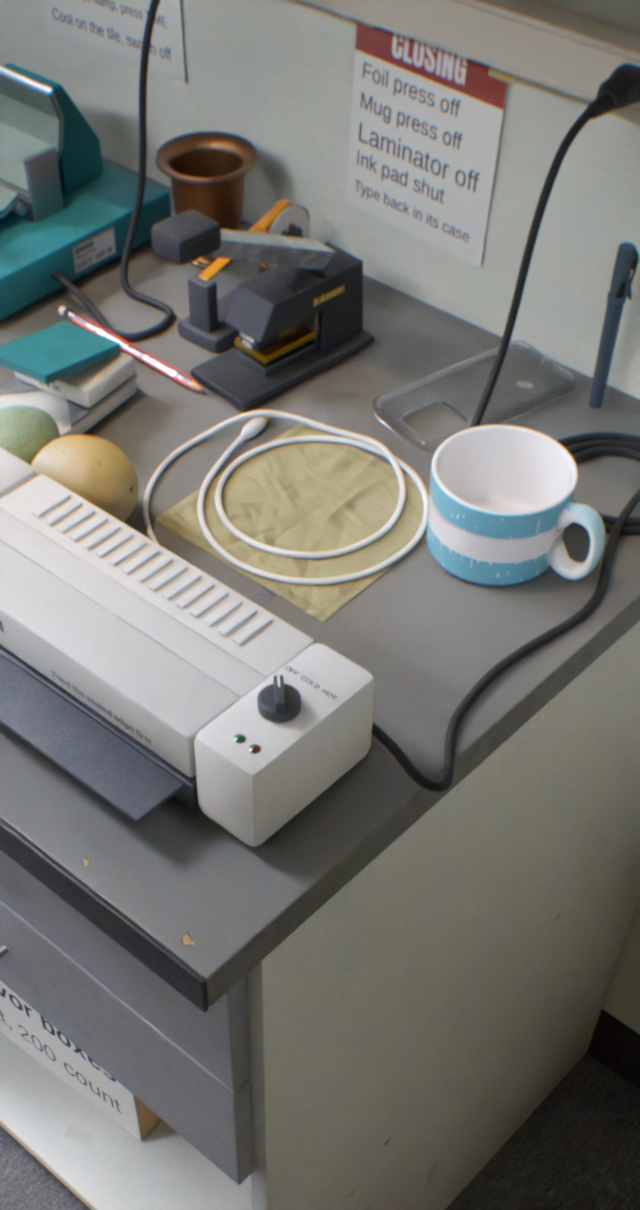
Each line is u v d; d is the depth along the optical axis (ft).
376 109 3.770
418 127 3.712
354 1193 4.291
